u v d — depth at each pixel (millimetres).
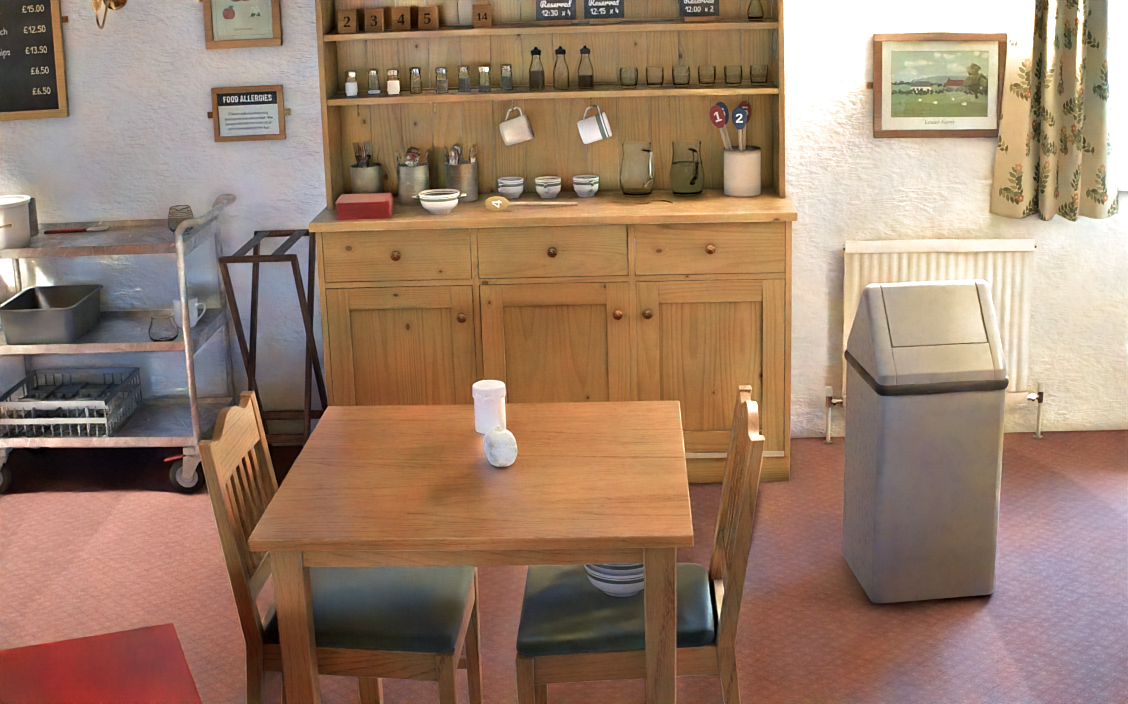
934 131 5205
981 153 5250
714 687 3752
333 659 3088
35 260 5449
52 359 5548
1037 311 5388
